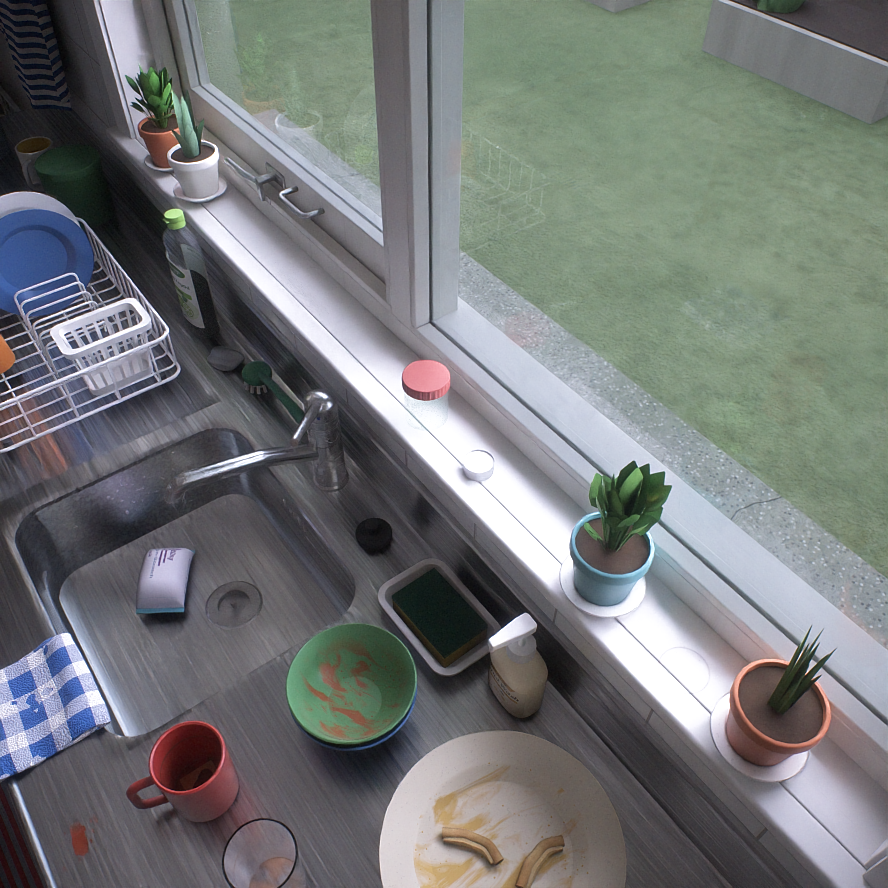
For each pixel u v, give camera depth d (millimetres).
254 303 1363
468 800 898
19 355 1430
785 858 766
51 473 1245
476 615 1033
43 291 1452
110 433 1303
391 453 1137
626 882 857
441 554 1131
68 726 953
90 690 987
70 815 897
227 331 1470
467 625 1023
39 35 1656
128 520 1322
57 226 1394
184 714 981
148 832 886
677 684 798
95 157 1641
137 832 886
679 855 875
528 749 925
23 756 933
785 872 772
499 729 972
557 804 893
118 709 1151
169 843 879
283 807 907
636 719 877
